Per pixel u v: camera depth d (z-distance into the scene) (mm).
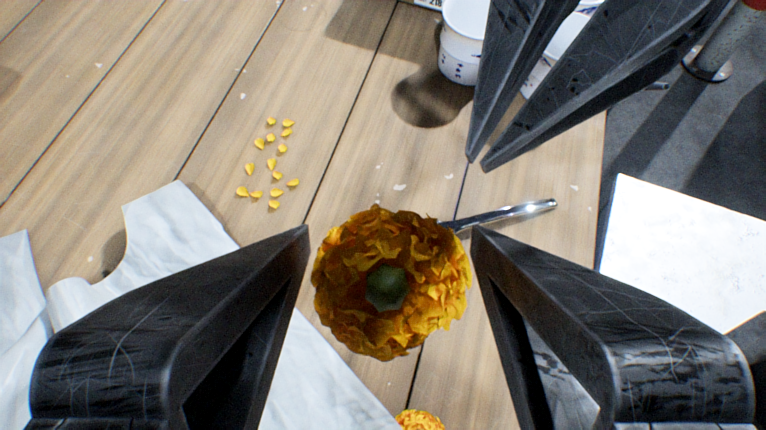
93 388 70
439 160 543
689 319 80
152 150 532
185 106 564
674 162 1542
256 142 540
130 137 539
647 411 70
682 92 1693
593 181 538
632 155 1548
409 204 513
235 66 598
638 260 639
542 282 97
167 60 598
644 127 1607
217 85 582
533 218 511
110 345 72
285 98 577
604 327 78
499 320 121
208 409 104
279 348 123
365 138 553
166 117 555
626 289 93
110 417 71
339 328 135
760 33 1862
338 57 614
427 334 135
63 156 523
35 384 70
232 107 566
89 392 70
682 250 649
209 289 93
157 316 81
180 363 73
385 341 129
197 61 599
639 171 1519
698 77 1724
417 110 577
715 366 70
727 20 1600
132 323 78
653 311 83
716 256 647
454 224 492
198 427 102
